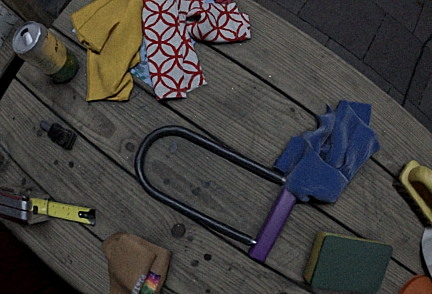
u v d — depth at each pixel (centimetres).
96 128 48.9
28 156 48.2
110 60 48.4
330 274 41.8
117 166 48.3
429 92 141.0
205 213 47.4
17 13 47.9
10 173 47.8
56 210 46.5
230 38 49.5
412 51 143.8
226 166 48.3
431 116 139.4
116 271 43.0
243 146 48.7
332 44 143.2
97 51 49.0
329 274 41.8
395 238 46.8
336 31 144.2
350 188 47.9
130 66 49.7
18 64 64.5
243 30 49.5
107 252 44.2
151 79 48.7
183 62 49.7
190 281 46.0
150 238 46.8
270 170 46.5
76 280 45.6
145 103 49.4
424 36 145.3
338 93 49.9
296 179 44.3
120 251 43.3
